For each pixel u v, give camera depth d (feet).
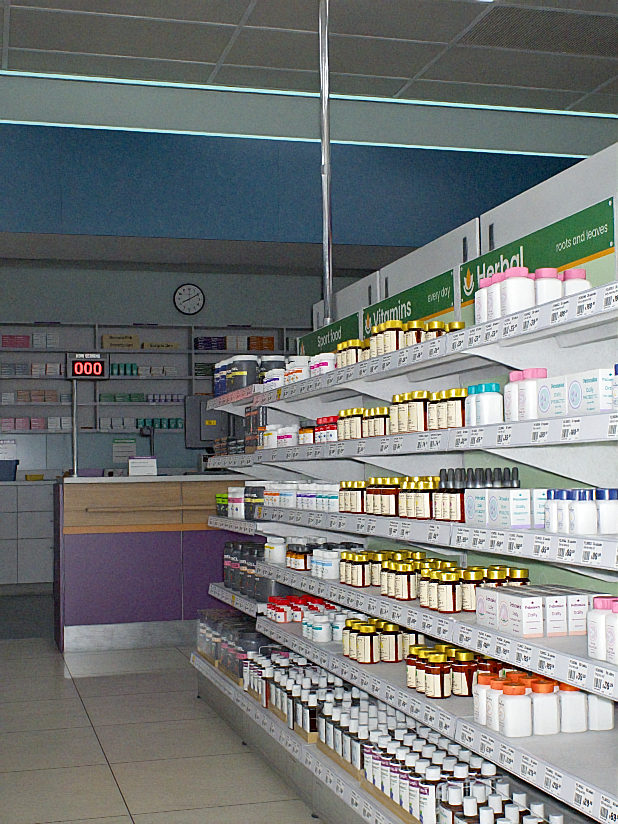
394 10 20.204
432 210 22.699
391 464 10.765
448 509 8.029
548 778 6.407
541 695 7.169
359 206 22.309
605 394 6.019
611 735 7.102
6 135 20.644
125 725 14.384
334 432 10.772
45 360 32.924
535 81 24.016
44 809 10.796
